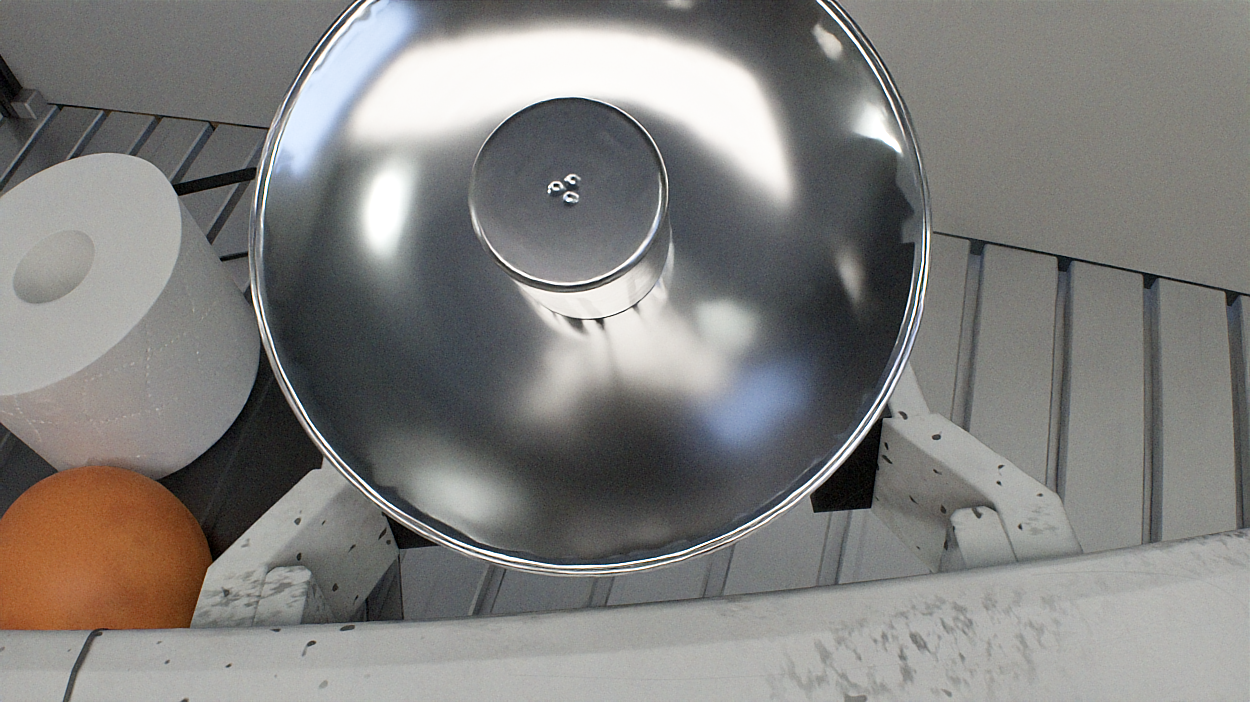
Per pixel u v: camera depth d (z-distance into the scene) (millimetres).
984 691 82
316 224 97
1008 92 455
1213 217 477
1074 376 497
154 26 584
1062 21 411
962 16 427
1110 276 530
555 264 80
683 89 100
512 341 100
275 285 94
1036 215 519
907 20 438
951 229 549
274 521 116
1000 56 439
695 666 87
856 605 91
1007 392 496
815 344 95
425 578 466
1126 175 474
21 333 369
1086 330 512
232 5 550
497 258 80
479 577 464
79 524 347
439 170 101
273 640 93
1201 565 89
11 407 362
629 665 87
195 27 575
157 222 394
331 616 114
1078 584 89
